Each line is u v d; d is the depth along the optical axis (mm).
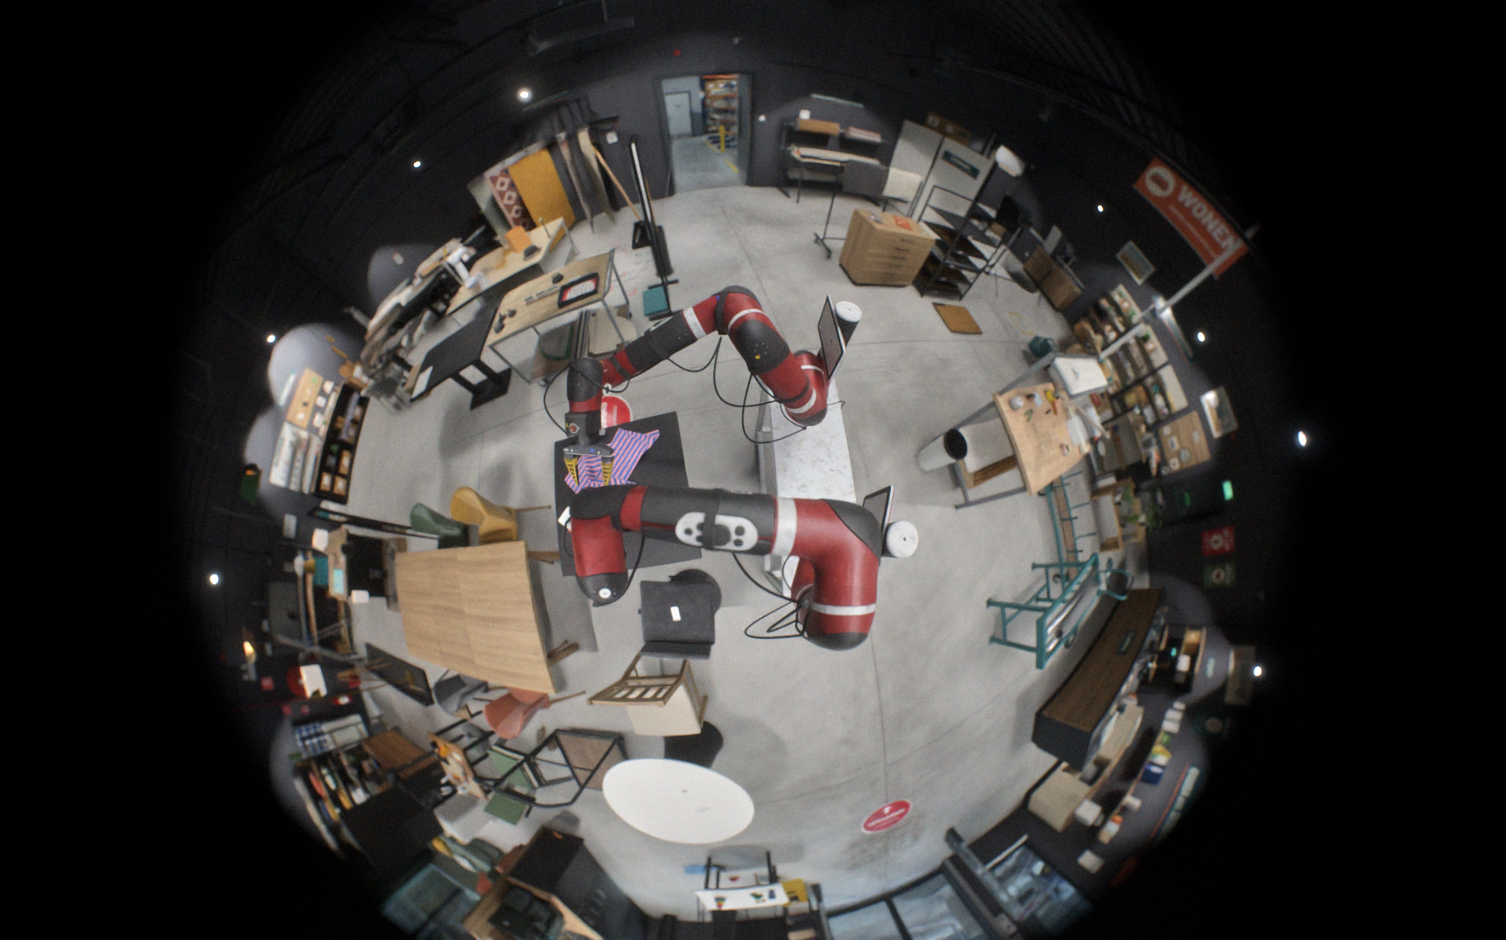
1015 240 3601
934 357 2466
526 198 2083
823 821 1032
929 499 2008
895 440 2170
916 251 2189
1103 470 1708
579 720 1440
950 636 1628
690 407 2270
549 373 2223
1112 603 1289
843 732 1426
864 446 2155
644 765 830
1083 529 1768
